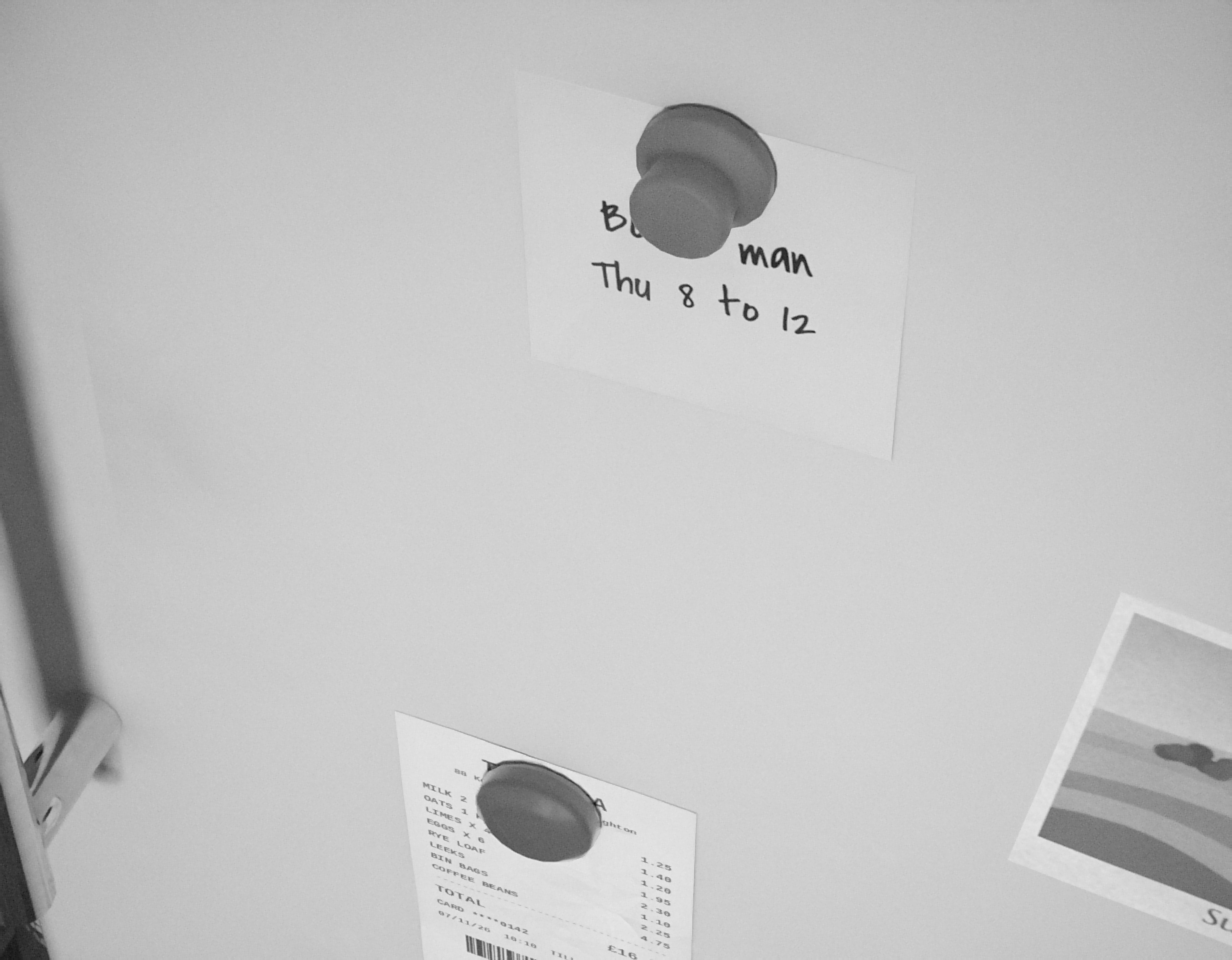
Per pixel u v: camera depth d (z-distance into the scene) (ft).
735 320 1.665
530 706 2.085
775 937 2.205
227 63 1.670
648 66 1.535
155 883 2.586
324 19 1.607
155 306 1.888
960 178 1.506
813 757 1.989
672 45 1.516
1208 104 1.397
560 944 2.355
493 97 1.602
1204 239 1.468
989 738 1.887
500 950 2.406
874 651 1.864
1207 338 1.523
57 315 1.943
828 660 1.892
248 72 1.668
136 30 1.679
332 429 1.915
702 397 1.733
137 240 1.840
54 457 2.086
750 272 1.628
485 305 1.749
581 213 1.647
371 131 1.666
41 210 1.856
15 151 1.818
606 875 2.230
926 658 1.847
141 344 1.929
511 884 2.304
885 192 1.536
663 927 2.260
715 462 1.777
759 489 1.781
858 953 2.174
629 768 2.097
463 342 1.786
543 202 1.653
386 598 2.051
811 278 1.612
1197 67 1.382
